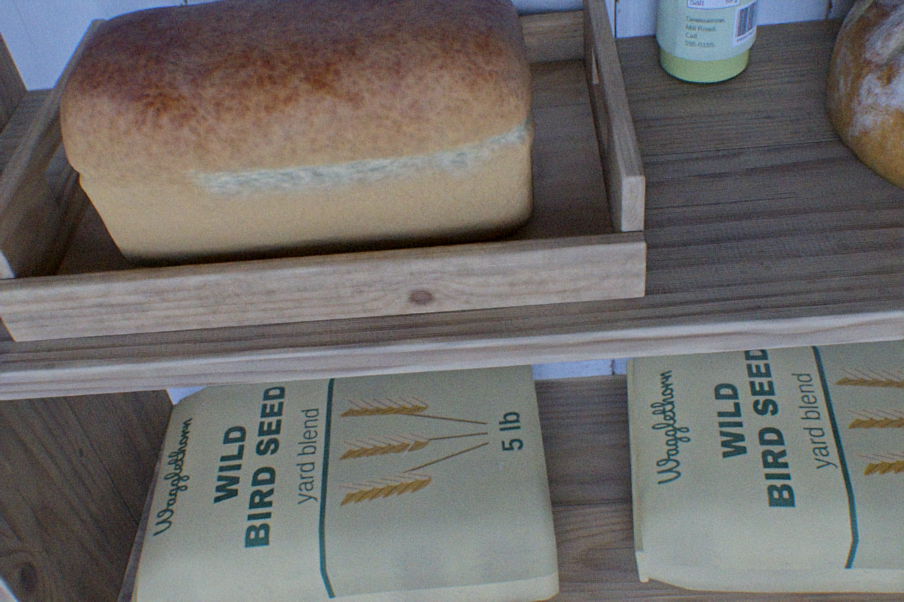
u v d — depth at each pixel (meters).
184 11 0.482
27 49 0.688
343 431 0.775
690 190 0.549
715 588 0.732
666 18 0.605
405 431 0.768
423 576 0.709
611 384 0.912
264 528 0.716
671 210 0.538
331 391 0.808
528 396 0.782
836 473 0.702
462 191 0.474
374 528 0.708
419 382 0.805
